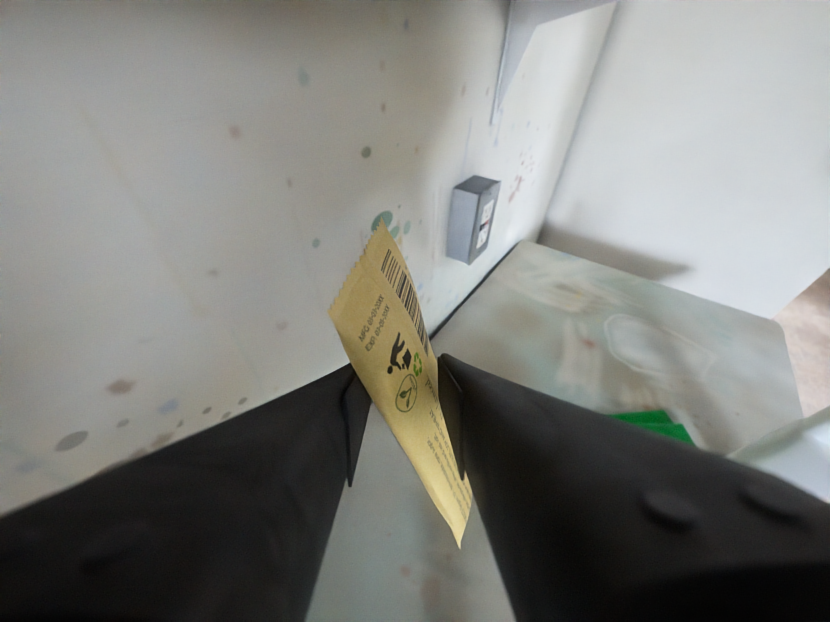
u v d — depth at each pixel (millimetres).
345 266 321
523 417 56
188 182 177
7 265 135
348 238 307
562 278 764
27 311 146
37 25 117
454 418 85
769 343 623
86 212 148
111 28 131
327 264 298
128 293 176
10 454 163
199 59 159
